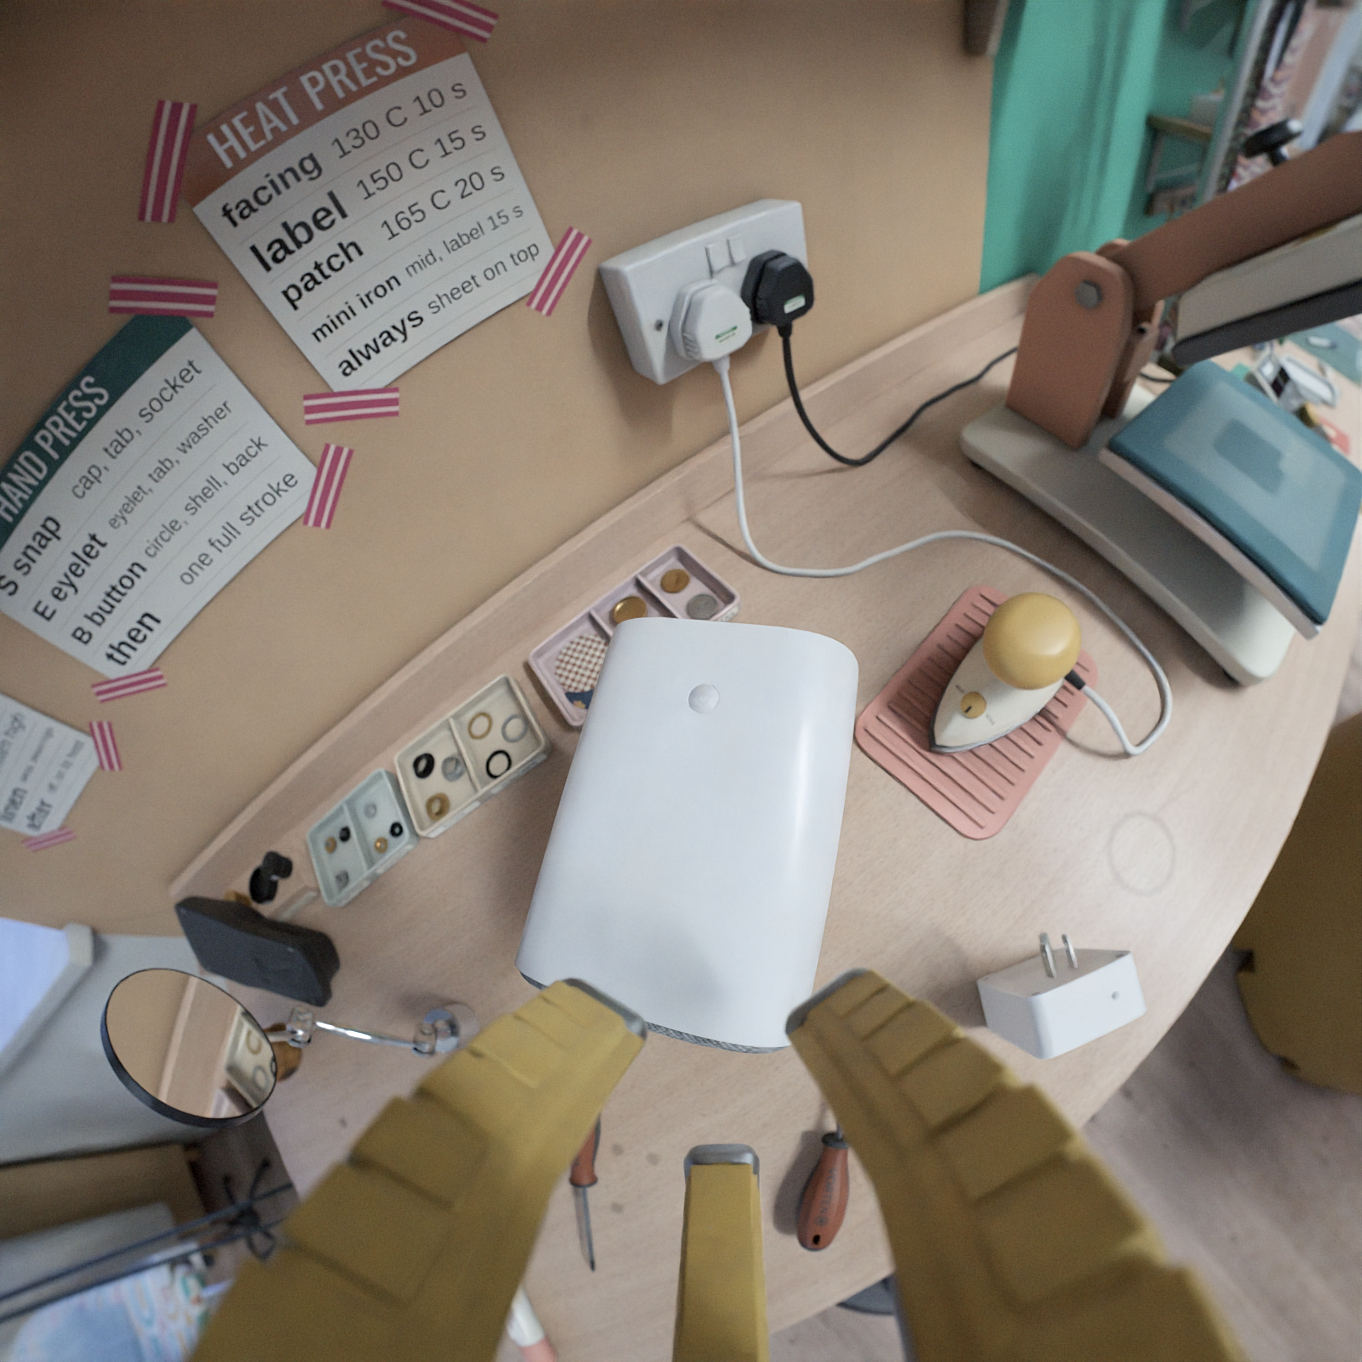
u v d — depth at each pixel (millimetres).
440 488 305
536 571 391
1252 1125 449
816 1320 537
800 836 162
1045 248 461
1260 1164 389
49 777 205
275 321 177
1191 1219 397
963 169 317
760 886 154
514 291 241
